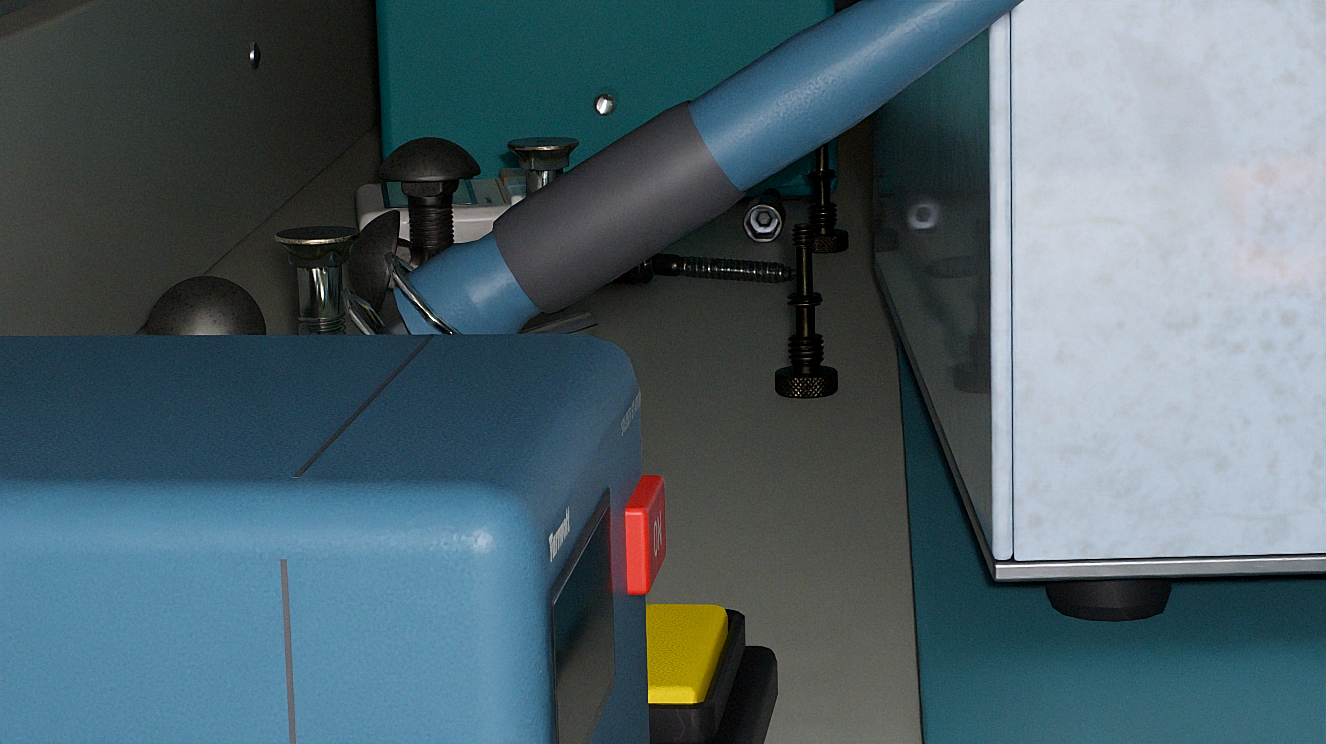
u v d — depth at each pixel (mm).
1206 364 605
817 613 661
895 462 785
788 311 976
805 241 854
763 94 537
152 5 992
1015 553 612
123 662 399
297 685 397
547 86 1164
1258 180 598
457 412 434
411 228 1055
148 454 415
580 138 1167
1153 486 610
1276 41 593
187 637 398
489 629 394
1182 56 593
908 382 851
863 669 623
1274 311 603
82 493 400
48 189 868
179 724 400
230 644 397
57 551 398
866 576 687
